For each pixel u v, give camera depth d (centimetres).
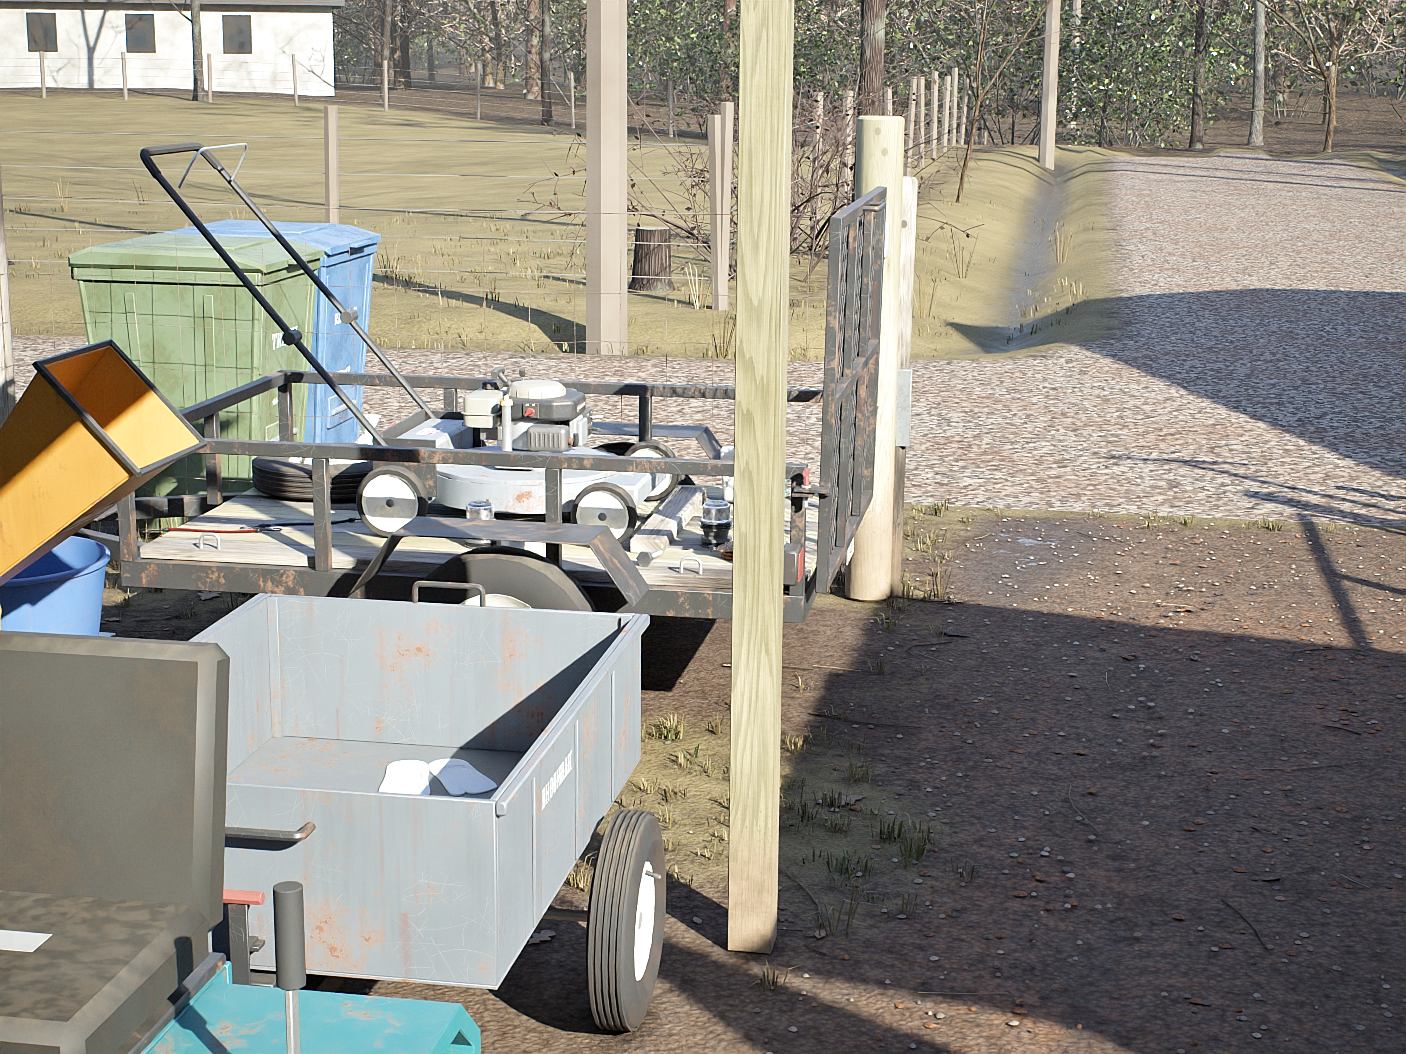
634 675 426.3
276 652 441.5
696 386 660.9
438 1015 259.3
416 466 595.1
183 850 261.8
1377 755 557.4
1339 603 710.0
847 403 573.4
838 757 551.9
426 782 419.1
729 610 549.6
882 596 705.2
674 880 468.5
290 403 684.9
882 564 702.5
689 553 577.4
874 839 494.9
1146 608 704.0
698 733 569.2
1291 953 433.8
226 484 766.4
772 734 421.3
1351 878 474.6
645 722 577.9
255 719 436.3
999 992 416.0
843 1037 396.2
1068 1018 407.4
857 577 703.4
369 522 590.2
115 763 262.8
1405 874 477.3
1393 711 595.0
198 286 747.5
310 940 334.7
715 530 581.5
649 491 605.4
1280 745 564.7
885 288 681.9
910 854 485.9
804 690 608.5
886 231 672.6
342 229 848.3
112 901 262.9
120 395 504.8
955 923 448.1
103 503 488.5
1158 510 837.8
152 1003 247.8
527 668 434.2
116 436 506.1
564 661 432.5
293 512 622.1
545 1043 392.4
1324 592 724.0
